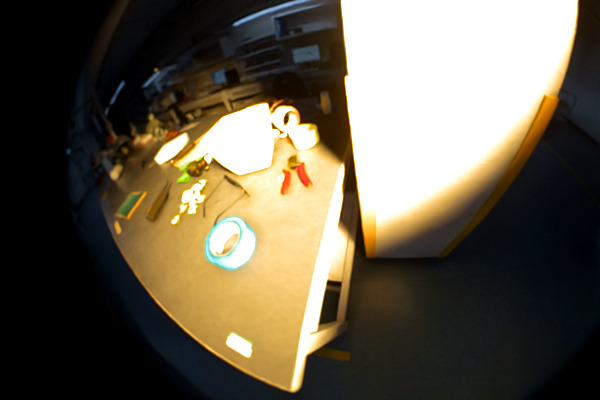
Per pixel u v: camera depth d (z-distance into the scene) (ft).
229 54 8.342
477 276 2.626
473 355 1.471
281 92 6.149
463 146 1.147
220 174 1.583
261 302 0.672
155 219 1.010
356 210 3.696
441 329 2.008
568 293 1.481
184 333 1.504
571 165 4.504
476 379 1.078
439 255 2.776
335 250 2.927
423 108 0.998
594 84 4.603
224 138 1.164
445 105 0.961
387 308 2.470
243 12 7.063
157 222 1.024
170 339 1.196
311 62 8.671
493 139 1.064
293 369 0.417
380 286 2.818
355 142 1.217
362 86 0.934
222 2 6.056
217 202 1.258
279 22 7.068
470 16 0.589
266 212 1.171
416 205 1.703
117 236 0.743
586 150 5.140
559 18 0.383
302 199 1.261
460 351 1.604
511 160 1.166
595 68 4.049
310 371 1.571
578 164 4.455
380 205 1.755
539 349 0.953
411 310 2.384
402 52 0.789
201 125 3.204
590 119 5.674
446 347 1.730
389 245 2.535
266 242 0.974
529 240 2.871
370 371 1.589
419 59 0.801
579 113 6.696
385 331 2.140
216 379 0.961
